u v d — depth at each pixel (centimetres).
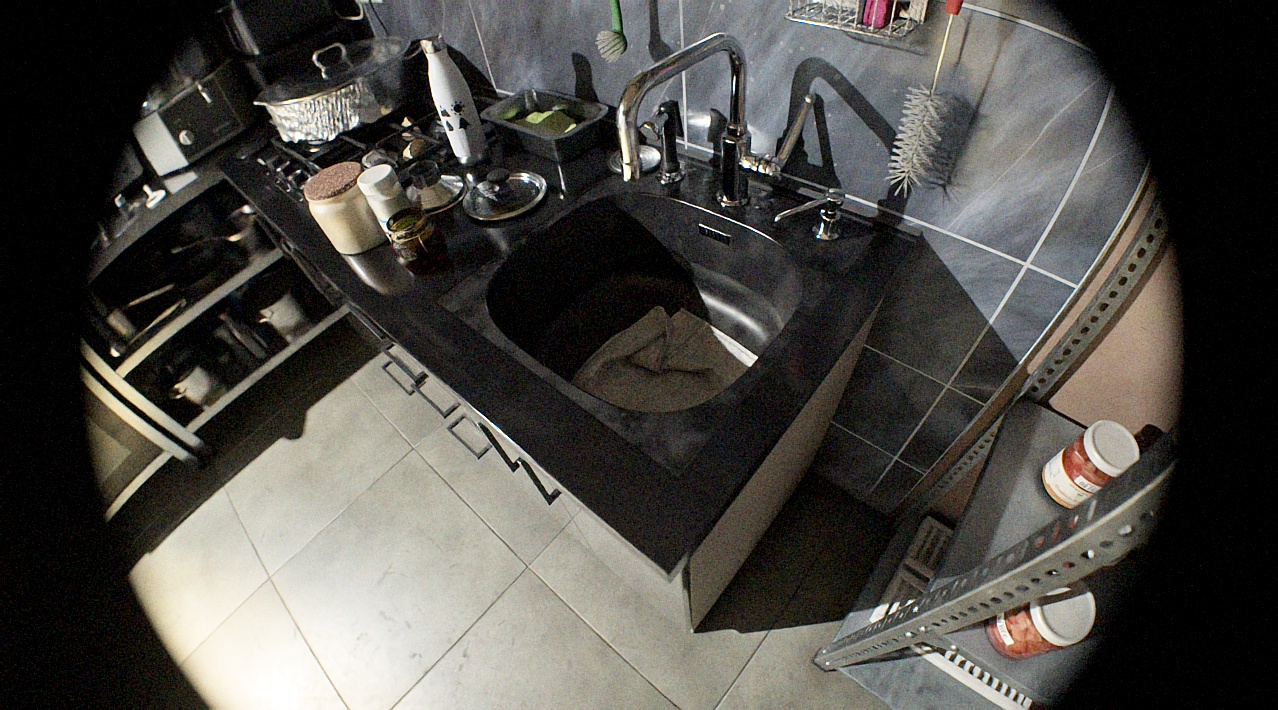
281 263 204.8
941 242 69.2
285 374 187.7
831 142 70.9
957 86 53.9
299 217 94.4
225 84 124.9
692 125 86.4
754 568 124.9
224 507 151.3
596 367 83.7
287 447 164.7
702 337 88.4
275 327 169.5
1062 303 61.6
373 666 117.4
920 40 53.2
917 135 55.4
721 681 109.1
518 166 95.3
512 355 64.1
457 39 114.2
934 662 94.6
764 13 63.8
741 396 56.3
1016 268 63.5
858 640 78.1
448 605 126.5
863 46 58.3
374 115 107.1
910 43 54.2
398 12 122.5
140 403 134.8
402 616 125.4
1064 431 69.4
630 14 78.2
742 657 111.9
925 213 68.1
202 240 141.8
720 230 80.3
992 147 55.7
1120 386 62.5
